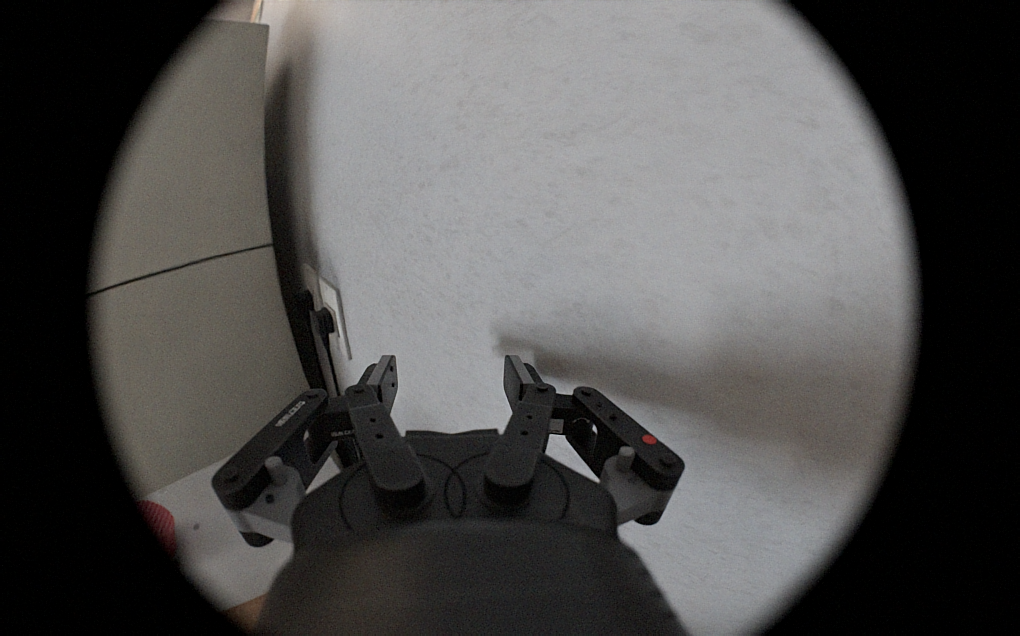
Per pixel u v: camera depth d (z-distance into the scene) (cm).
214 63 22.0
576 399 11.3
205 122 25.2
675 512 13.7
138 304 24.4
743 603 11.1
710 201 9.2
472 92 14.3
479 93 14.1
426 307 23.1
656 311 12.0
